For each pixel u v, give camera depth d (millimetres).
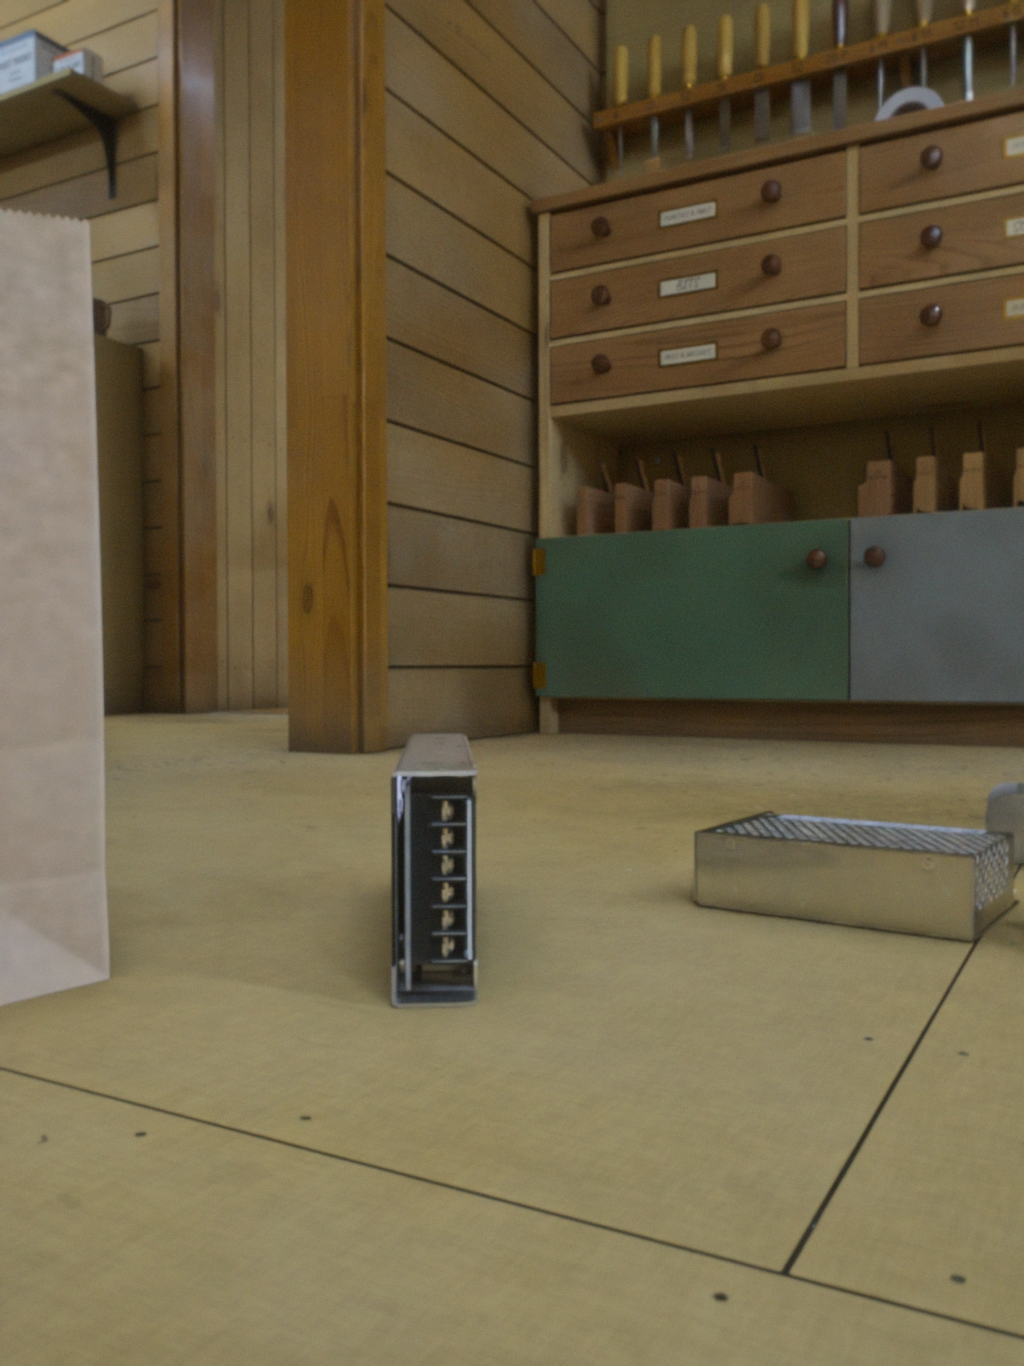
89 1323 203
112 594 2699
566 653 1869
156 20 2737
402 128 1586
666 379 1794
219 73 2878
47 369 403
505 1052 344
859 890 502
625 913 535
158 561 2761
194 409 2737
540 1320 204
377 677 1514
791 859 520
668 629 1781
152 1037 359
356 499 1491
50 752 407
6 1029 367
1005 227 1549
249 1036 360
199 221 2748
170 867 660
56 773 409
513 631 1875
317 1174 262
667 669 1782
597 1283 216
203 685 2768
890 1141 279
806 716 1725
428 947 392
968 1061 335
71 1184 257
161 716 2599
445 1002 390
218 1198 250
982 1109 299
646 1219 240
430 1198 250
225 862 676
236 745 1657
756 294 1721
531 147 1922
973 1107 300
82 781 414
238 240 2941
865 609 1633
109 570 2691
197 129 2741
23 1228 237
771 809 914
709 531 1745
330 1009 387
